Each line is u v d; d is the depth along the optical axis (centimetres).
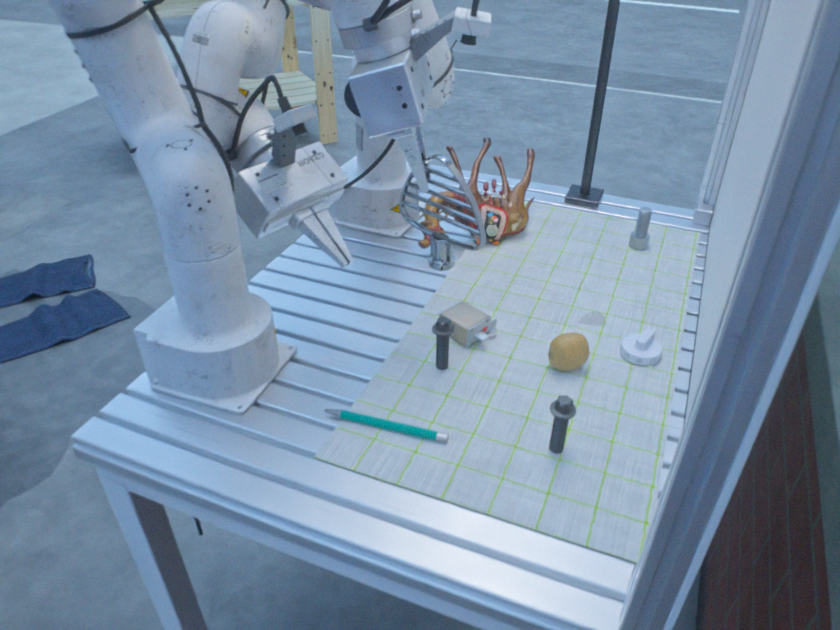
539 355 83.2
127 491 75.0
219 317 71.8
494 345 84.6
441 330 77.0
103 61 65.5
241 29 74.1
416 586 60.2
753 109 82.0
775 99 61.6
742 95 101.6
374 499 65.1
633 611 50.3
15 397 181.7
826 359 71.4
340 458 69.2
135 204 278.7
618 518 63.2
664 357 83.0
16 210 274.1
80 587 135.5
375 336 87.3
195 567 139.8
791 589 78.3
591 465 68.6
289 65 359.3
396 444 70.8
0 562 139.8
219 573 138.7
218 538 145.7
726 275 68.3
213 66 73.9
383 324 88.5
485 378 79.6
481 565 59.2
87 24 52.9
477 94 401.7
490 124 359.2
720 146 107.5
